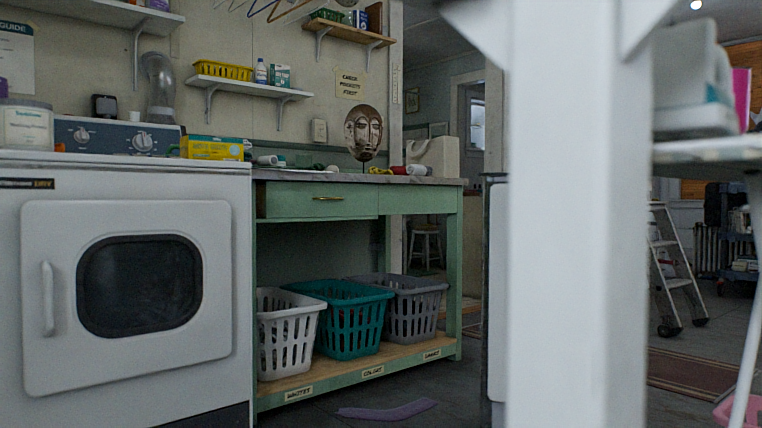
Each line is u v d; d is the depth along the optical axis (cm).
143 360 137.4
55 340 123.9
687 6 412.5
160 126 197.5
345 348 210.8
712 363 244.3
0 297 119.3
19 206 121.2
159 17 189.2
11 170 120.0
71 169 127.8
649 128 47.1
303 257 260.5
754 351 100.0
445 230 574.7
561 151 44.5
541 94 45.8
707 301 393.9
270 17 233.4
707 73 58.1
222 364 155.7
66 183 127.4
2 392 120.1
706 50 58.1
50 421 126.6
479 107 603.6
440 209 236.7
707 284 471.8
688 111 59.6
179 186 145.6
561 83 44.3
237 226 157.5
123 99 203.1
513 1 48.0
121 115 202.8
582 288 43.2
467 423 179.4
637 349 46.8
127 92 204.0
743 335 296.1
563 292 44.6
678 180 539.9
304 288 248.1
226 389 156.8
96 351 129.9
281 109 246.8
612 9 41.7
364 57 282.6
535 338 46.8
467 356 255.1
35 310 121.1
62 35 188.9
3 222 119.3
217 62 212.9
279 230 250.9
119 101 202.2
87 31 194.2
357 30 260.2
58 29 188.0
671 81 60.8
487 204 139.7
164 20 192.4
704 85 58.3
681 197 539.8
